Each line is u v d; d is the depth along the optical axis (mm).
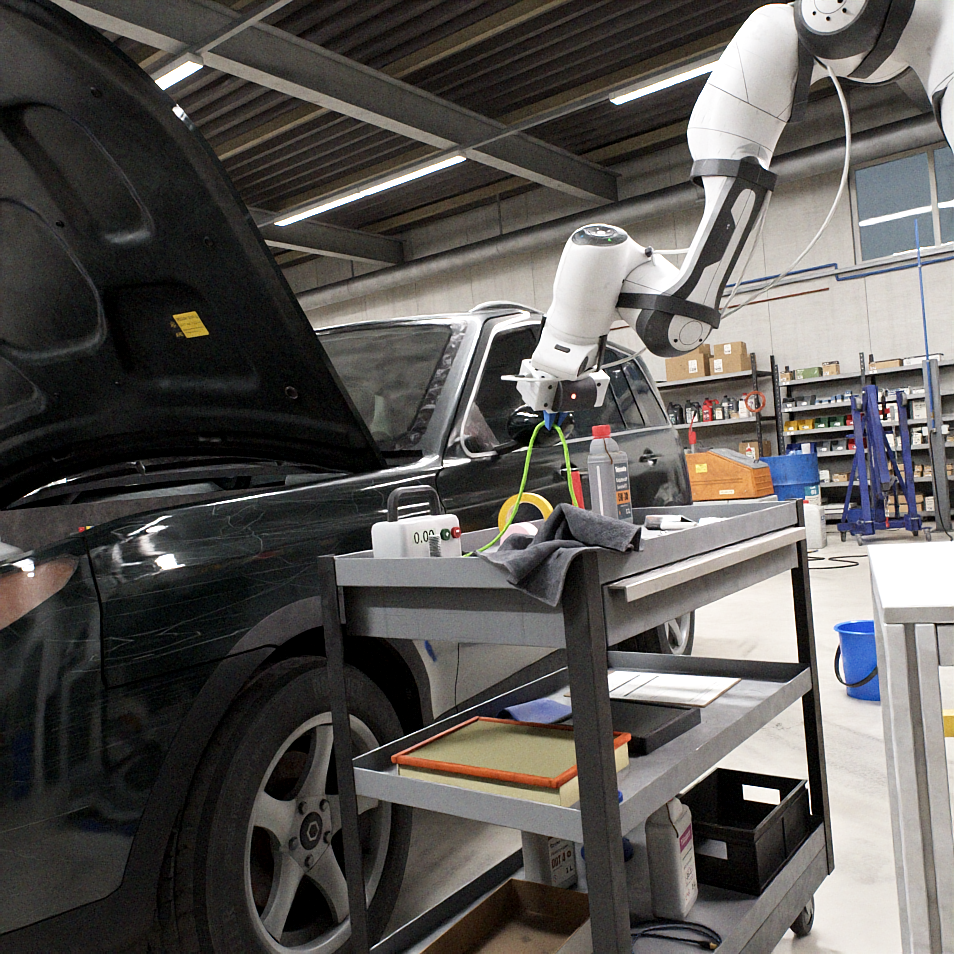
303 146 10648
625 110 10499
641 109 10399
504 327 3088
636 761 1479
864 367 10171
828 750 2947
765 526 1689
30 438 2641
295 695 1718
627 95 8256
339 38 8226
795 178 10223
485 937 1574
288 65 7775
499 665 2526
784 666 1898
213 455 2467
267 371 2125
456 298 14241
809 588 1855
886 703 1178
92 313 2245
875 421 8469
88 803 1351
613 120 10662
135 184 1879
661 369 12162
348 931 1814
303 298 15155
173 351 2239
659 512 2054
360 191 10363
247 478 4067
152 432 2487
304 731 1748
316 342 2023
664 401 12164
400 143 10824
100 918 1370
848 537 9065
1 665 1298
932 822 775
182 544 1545
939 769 771
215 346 2169
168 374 2307
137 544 1473
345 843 1473
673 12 8300
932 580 890
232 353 2164
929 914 785
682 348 1146
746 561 1610
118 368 2323
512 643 1294
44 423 2587
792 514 1811
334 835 1995
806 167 10043
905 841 783
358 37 8117
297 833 1756
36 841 1299
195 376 2275
